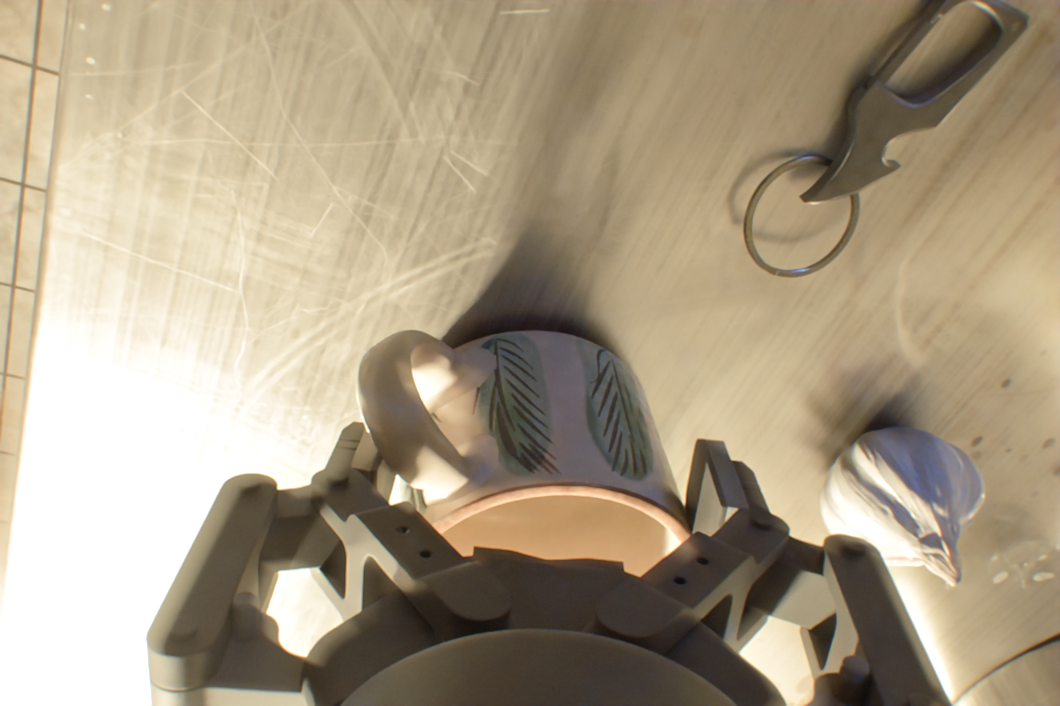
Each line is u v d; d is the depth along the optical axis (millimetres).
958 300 288
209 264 258
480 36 225
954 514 290
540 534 314
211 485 311
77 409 286
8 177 1077
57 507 311
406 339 229
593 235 263
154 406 288
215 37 220
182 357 277
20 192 1090
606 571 184
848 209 264
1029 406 319
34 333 268
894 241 272
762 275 276
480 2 220
